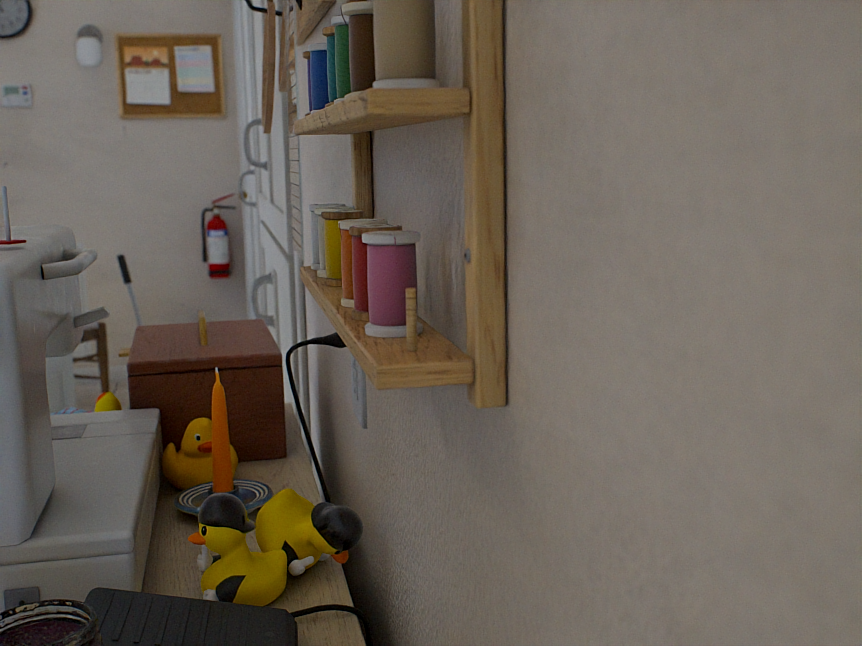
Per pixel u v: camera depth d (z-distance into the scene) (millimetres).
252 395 1216
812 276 221
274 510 888
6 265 763
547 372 408
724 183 257
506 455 476
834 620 220
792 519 234
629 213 318
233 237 5104
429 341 503
